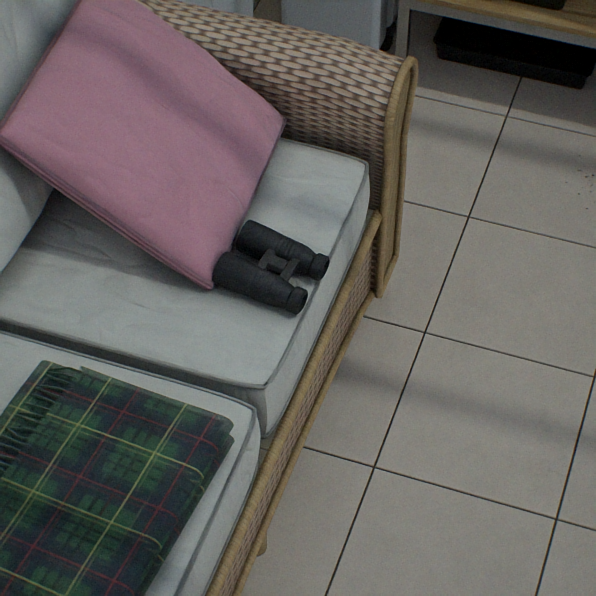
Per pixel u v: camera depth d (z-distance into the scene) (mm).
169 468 1945
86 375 2117
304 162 2420
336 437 2582
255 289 2179
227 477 2008
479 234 2921
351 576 2393
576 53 3304
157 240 2163
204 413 1986
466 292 2815
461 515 2474
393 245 2757
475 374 2679
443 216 2954
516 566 2408
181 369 2135
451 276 2843
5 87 2143
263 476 2164
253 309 2201
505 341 2733
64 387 2055
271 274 2188
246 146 2307
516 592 2375
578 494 2504
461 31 3355
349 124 2417
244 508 2126
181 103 2258
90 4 2263
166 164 2180
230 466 2019
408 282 2832
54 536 1851
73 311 2195
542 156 3076
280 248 2223
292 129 2479
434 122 3146
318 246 2295
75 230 2305
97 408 2009
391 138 2401
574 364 2697
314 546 2431
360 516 2471
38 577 1811
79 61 2173
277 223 2321
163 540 1861
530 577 2394
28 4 2201
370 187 2511
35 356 2138
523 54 3300
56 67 2157
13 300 2211
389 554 2422
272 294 2173
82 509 1881
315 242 2299
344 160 2433
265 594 2370
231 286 2192
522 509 2487
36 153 2093
